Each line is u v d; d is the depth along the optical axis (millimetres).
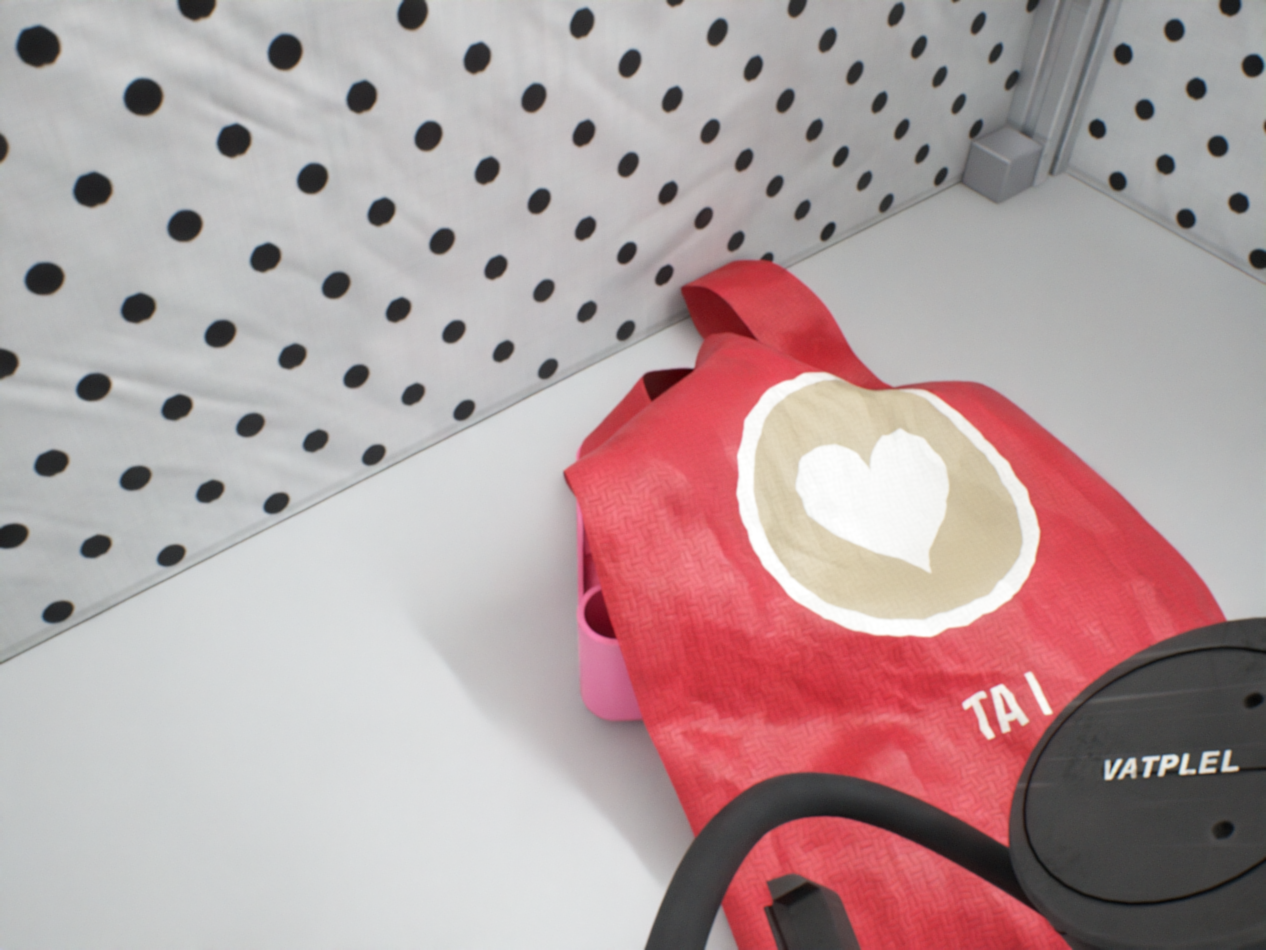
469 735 512
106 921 450
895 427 519
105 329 462
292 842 475
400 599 563
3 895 456
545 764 503
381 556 581
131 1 391
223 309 493
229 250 477
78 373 466
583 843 478
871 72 685
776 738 459
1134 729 174
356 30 453
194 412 517
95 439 491
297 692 525
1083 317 726
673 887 146
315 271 513
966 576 479
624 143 589
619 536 454
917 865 428
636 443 477
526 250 591
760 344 553
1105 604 472
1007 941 421
